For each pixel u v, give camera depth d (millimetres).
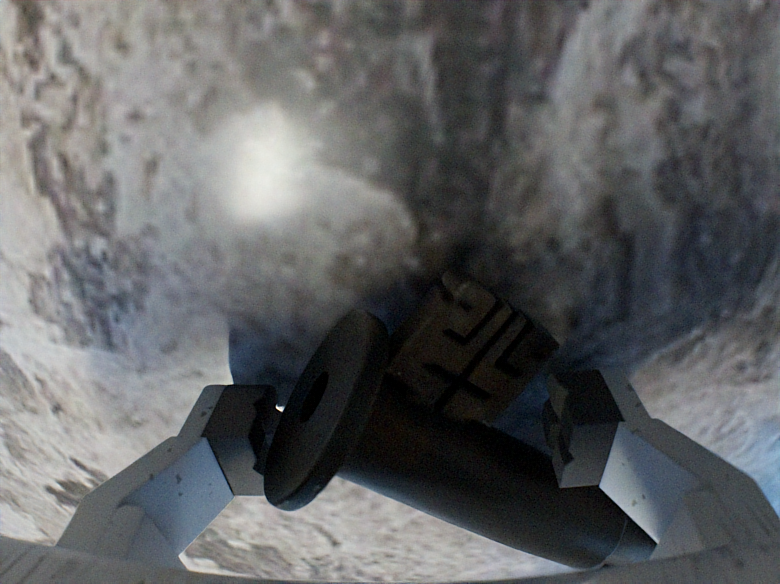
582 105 72
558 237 83
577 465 78
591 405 76
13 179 81
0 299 94
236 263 88
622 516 92
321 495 114
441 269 86
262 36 70
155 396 103
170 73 73
